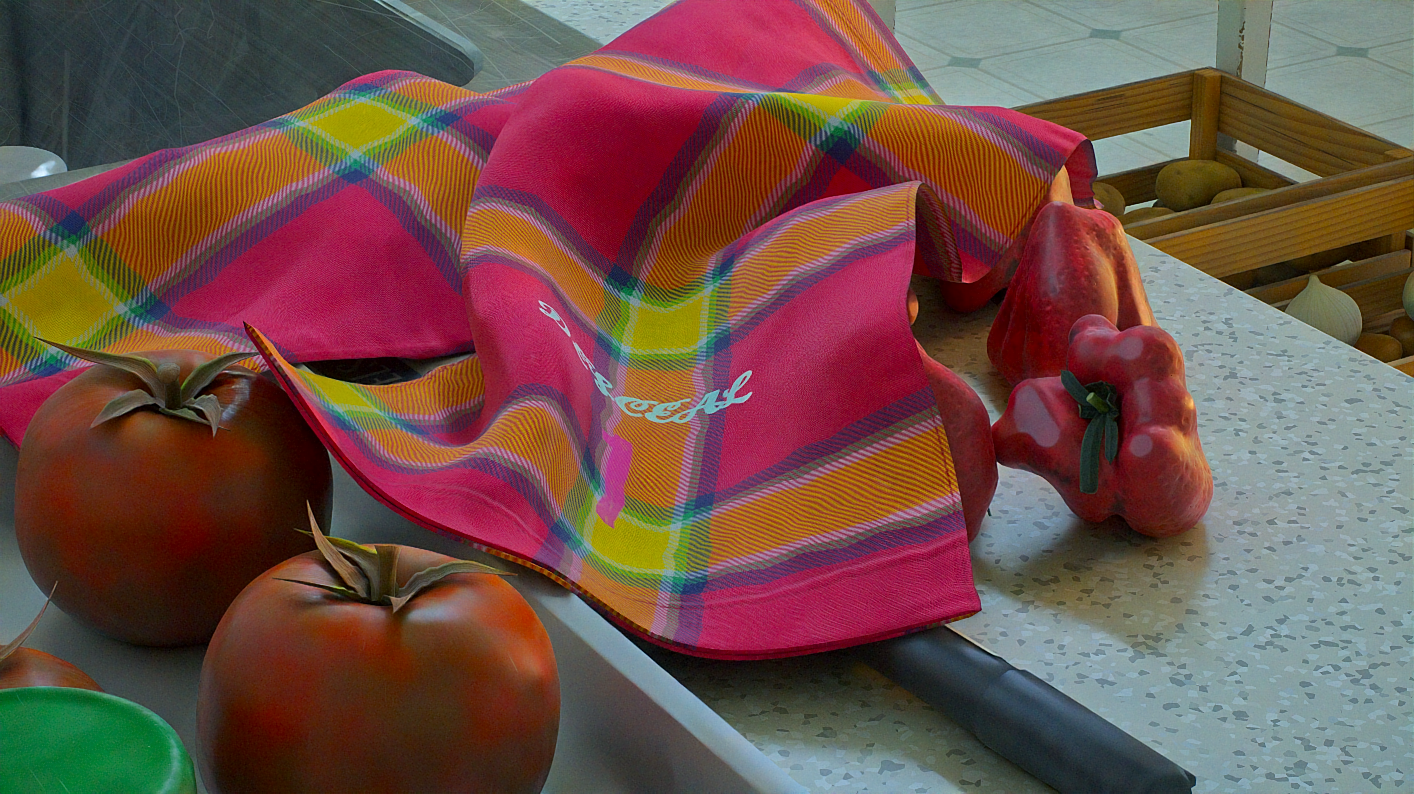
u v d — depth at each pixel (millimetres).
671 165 755
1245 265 2775
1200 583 649
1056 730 564
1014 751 571
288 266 739
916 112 773
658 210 753
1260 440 715
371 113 787
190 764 371
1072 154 800
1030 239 729
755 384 684
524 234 724
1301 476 697
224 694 526
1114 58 3888
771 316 700
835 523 628
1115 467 650
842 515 629
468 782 521
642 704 562
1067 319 711
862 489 632
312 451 616
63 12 1338
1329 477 696
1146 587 647
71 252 737
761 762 537
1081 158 800
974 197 767
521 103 769
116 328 729
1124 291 723
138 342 722
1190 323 779
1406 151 2916
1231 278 2882
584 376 680
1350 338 2748
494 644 526
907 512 623
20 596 640
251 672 522
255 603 533
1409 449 709
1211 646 624
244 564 603
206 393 618
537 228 729
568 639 585
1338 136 3001
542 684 533
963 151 769
